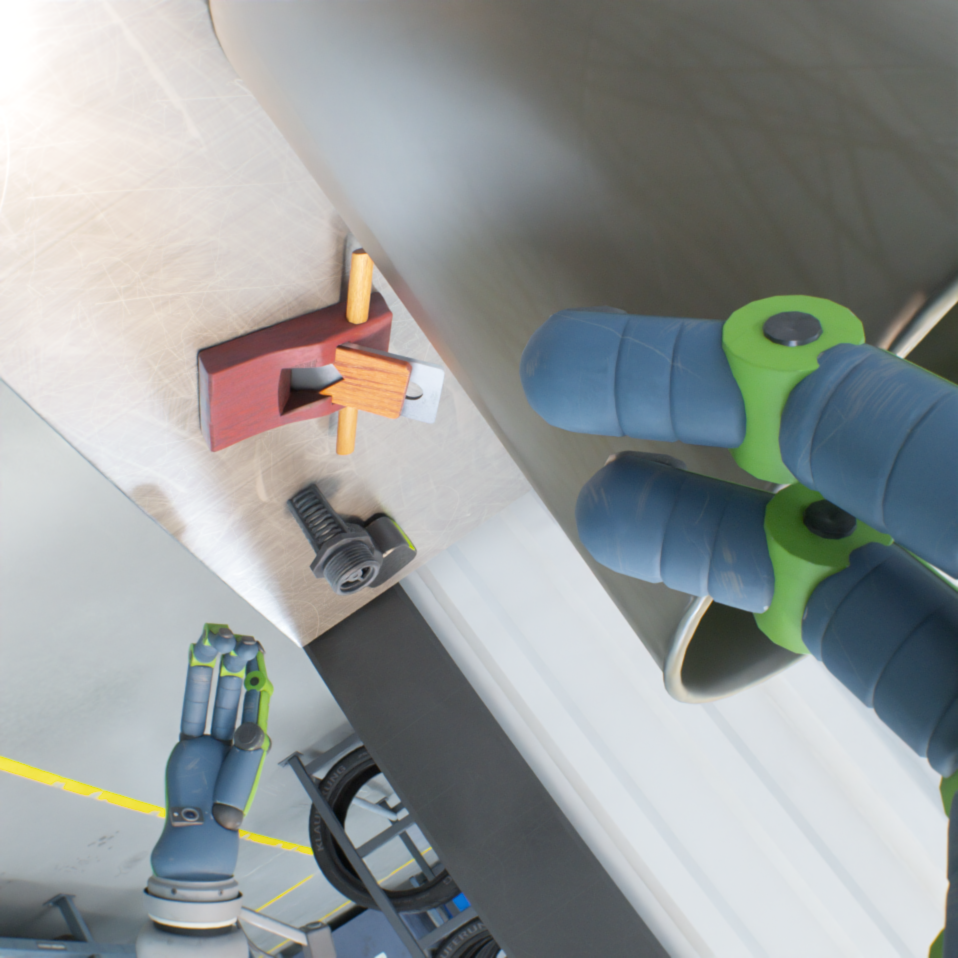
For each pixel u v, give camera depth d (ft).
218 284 1.529
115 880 12.085
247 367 1.627
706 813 2.447
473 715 2.590
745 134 0.522
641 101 0.573
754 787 2.434
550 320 0.361
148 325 1.504
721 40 0.550
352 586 2.082
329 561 2.025
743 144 0.521
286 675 10.263
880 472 0.282
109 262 1.364
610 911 2.318
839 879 2.294
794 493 0.354
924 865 2.251
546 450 0.715
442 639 2.763
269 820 13.708
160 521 1.900
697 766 2.502
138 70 1.156
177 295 1.494
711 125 0.537
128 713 8.872
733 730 2.526
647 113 0.568
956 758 0.285
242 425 1.734
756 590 0.348
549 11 0.639
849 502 0.299
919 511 0.272
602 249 0.590
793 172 0.498
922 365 1.199
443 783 2.523
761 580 0.345
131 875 12.275
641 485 0.367
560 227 0.619
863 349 0.306
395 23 0.760
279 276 1.597
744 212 0.514
